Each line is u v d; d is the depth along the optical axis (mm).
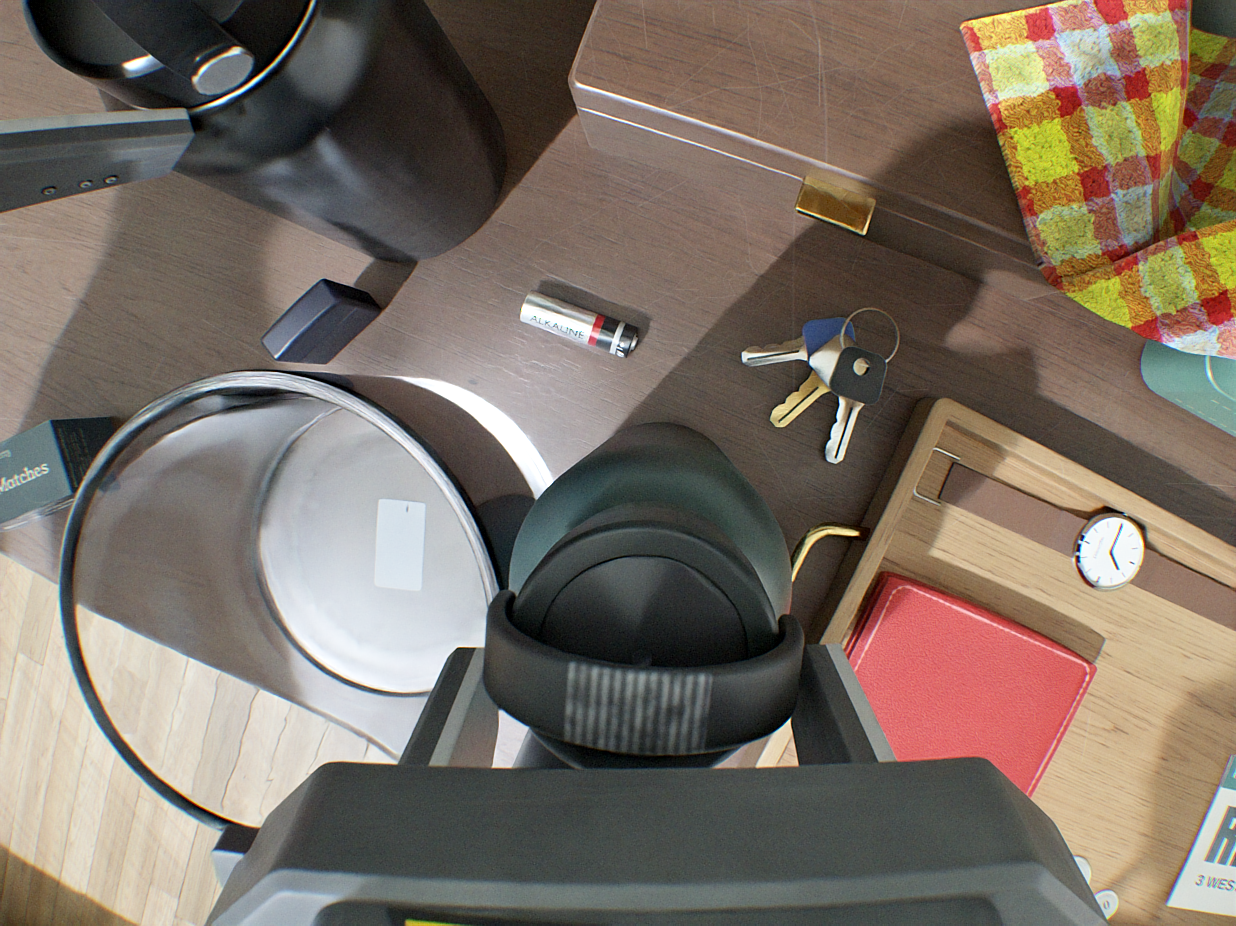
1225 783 389
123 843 1350
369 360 409
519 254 403
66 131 172
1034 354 392
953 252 357
